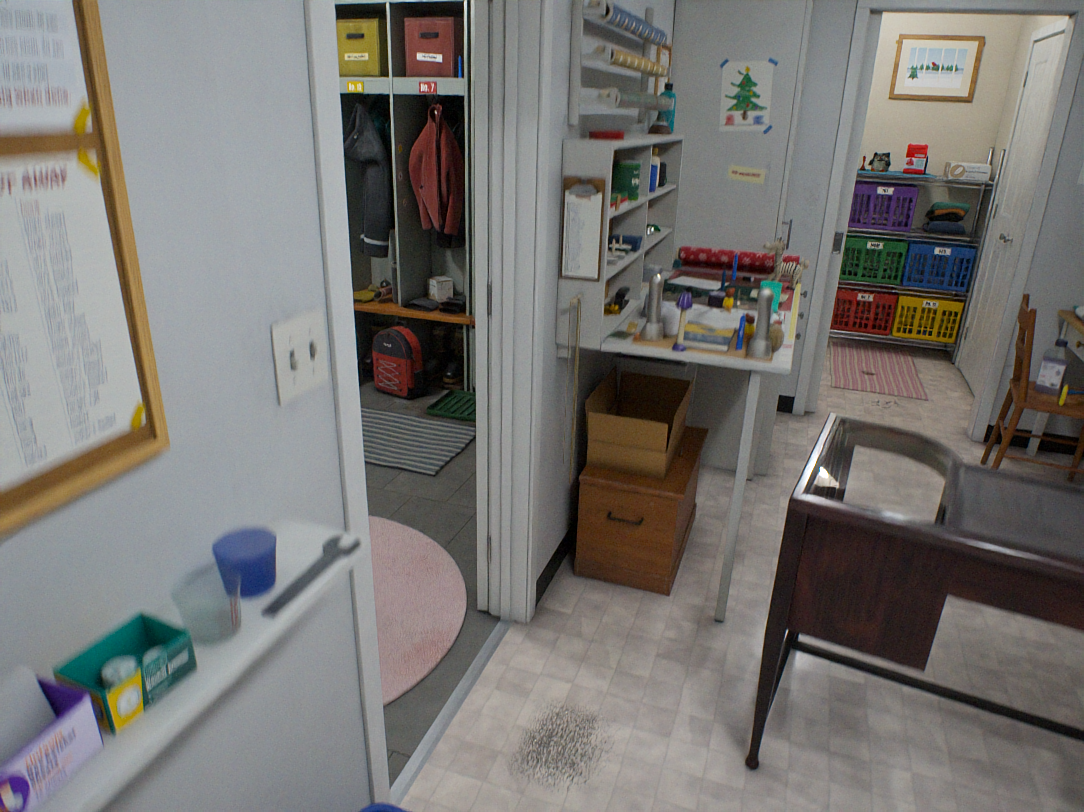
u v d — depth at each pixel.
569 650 2.264
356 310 4.298
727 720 2.013
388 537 2.815
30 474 0.682
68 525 0.740
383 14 4.093
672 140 2.765
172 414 0.851
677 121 3.267
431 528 2.899
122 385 0.767
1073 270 3.417
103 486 0.774
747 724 2.001
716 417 3.372
